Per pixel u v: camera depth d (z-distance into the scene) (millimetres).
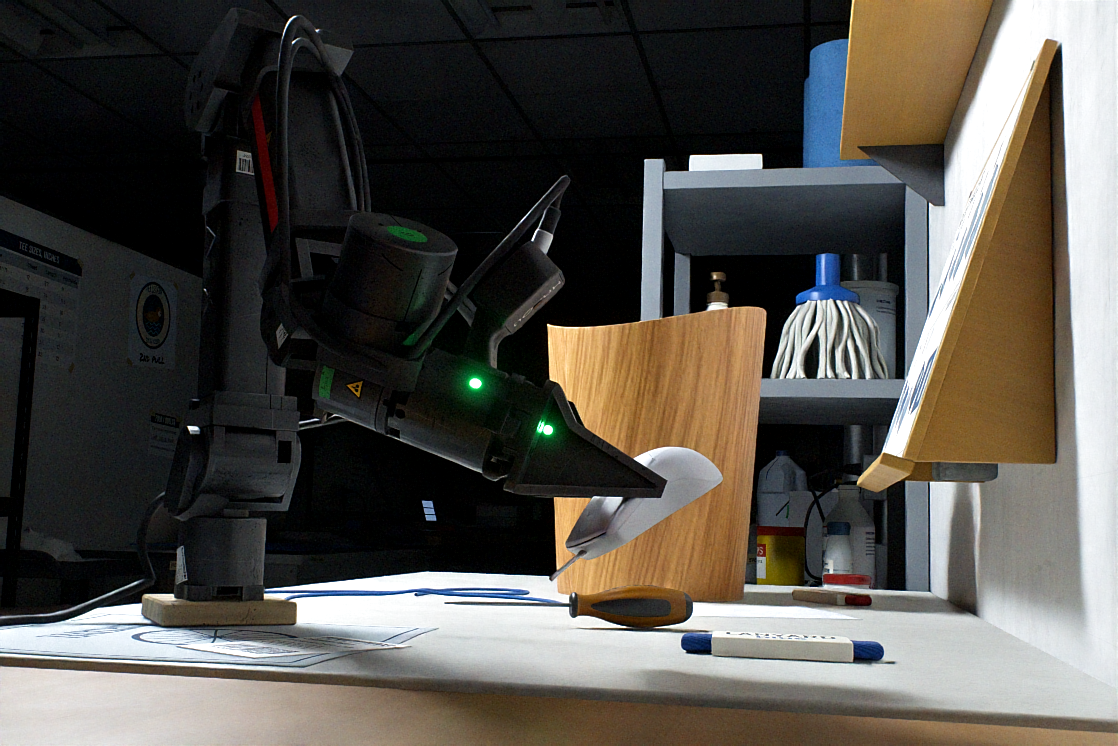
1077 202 815
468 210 7236
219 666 649
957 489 1464
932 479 1235
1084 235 793
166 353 4639
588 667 691
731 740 470
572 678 640
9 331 3737
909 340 1827
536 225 7547
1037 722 567
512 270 700
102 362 4224
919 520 1794
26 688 551
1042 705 598
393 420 698
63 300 4003
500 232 7767
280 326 744
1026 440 880
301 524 5634
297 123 833
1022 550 1015
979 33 1272
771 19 4395
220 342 884
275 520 5592
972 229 970
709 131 5656
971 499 1337
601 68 4915
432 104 5401
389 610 1066
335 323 690
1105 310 735
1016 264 896
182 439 885
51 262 3939
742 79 4989
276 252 787
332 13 4460
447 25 4533
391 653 732
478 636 854
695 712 537
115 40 4955
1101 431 743
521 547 7178
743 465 1371
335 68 865
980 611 1263
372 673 636
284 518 5688
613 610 944
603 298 9939
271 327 758
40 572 3164
